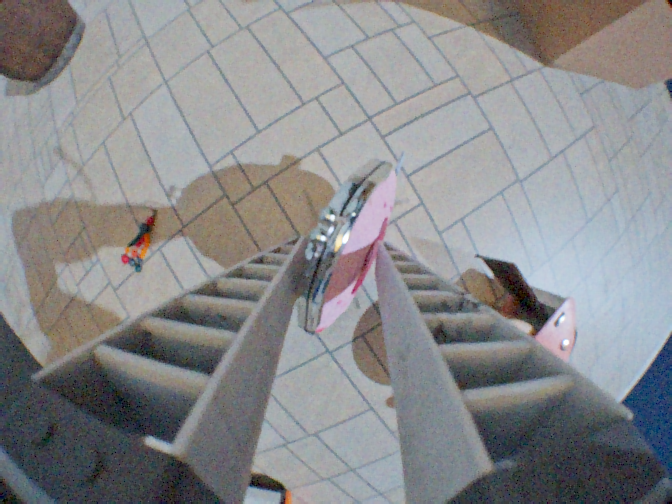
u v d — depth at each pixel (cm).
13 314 21.3
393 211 19.8
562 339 15.0
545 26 14.5
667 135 17.6
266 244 20.1
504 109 18.5
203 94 18.3
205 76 18.0
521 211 19.7
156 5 16.4
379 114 18.7
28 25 7.6
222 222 19.8
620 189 19.3
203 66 17.9
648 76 12.4
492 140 18.9
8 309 21.2
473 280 20.5
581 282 20.7
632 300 21.2
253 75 18.2
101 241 19.9
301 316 10.3
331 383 21.7
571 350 15.3
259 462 23.3
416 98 18.5
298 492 24.2
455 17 17.1
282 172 19.3
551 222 19.9
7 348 18.5
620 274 20.7
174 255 20.1
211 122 18.7
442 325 5.1
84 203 19.4
